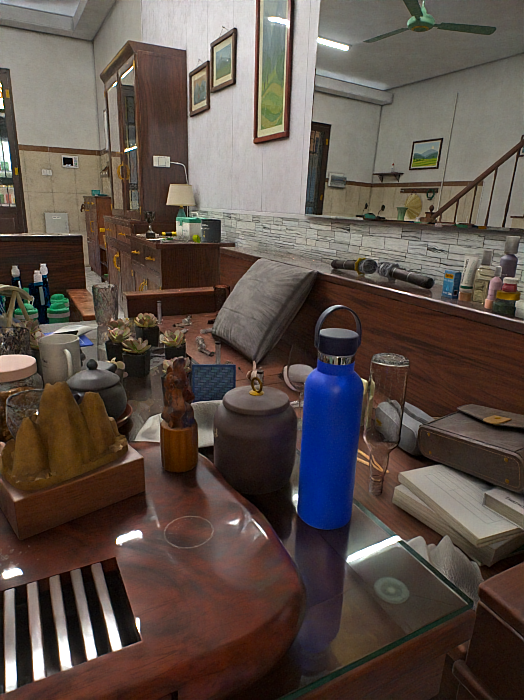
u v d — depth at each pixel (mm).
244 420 659
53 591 421
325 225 2096
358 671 446
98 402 542
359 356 1629
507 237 1244
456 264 1503
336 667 448
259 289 1815
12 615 396
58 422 503
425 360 1364
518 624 564
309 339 1898
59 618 395
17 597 428
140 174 3388
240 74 2646
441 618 493
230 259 2492
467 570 718
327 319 1773
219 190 3078
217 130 3002
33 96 6005
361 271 1698
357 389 570
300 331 1952
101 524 508
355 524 650
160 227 3555
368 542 616
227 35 2690
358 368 1641
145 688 344
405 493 927
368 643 474
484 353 1187
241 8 2553
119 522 512
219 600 416
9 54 5779
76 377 856
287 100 2226
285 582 439
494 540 794
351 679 441
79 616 397
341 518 616
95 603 471
